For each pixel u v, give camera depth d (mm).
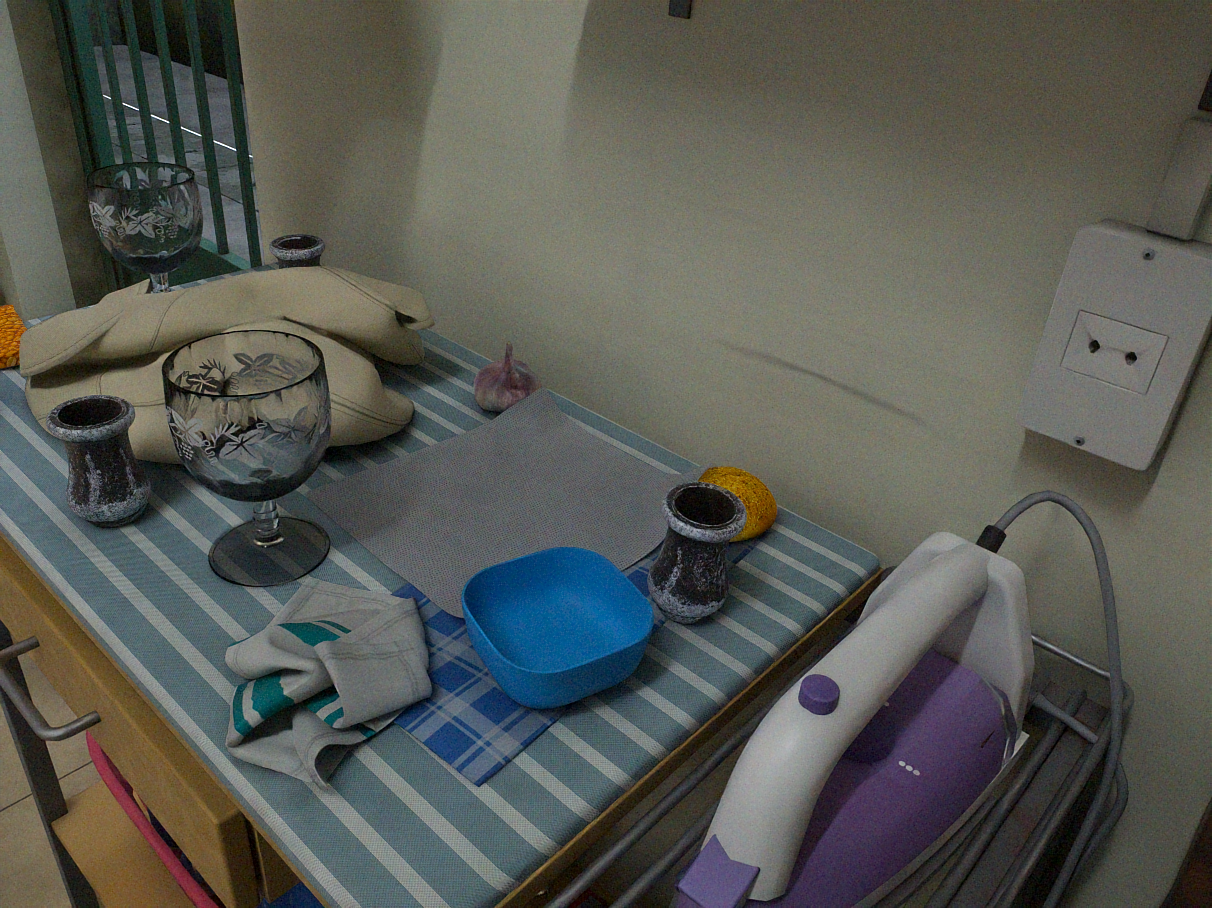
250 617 595
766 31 638
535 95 800
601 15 726
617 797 510
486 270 921
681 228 743
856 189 633
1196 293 485
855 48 601
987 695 513
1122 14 498
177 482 715
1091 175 534
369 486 726
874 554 698
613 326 830
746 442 772
